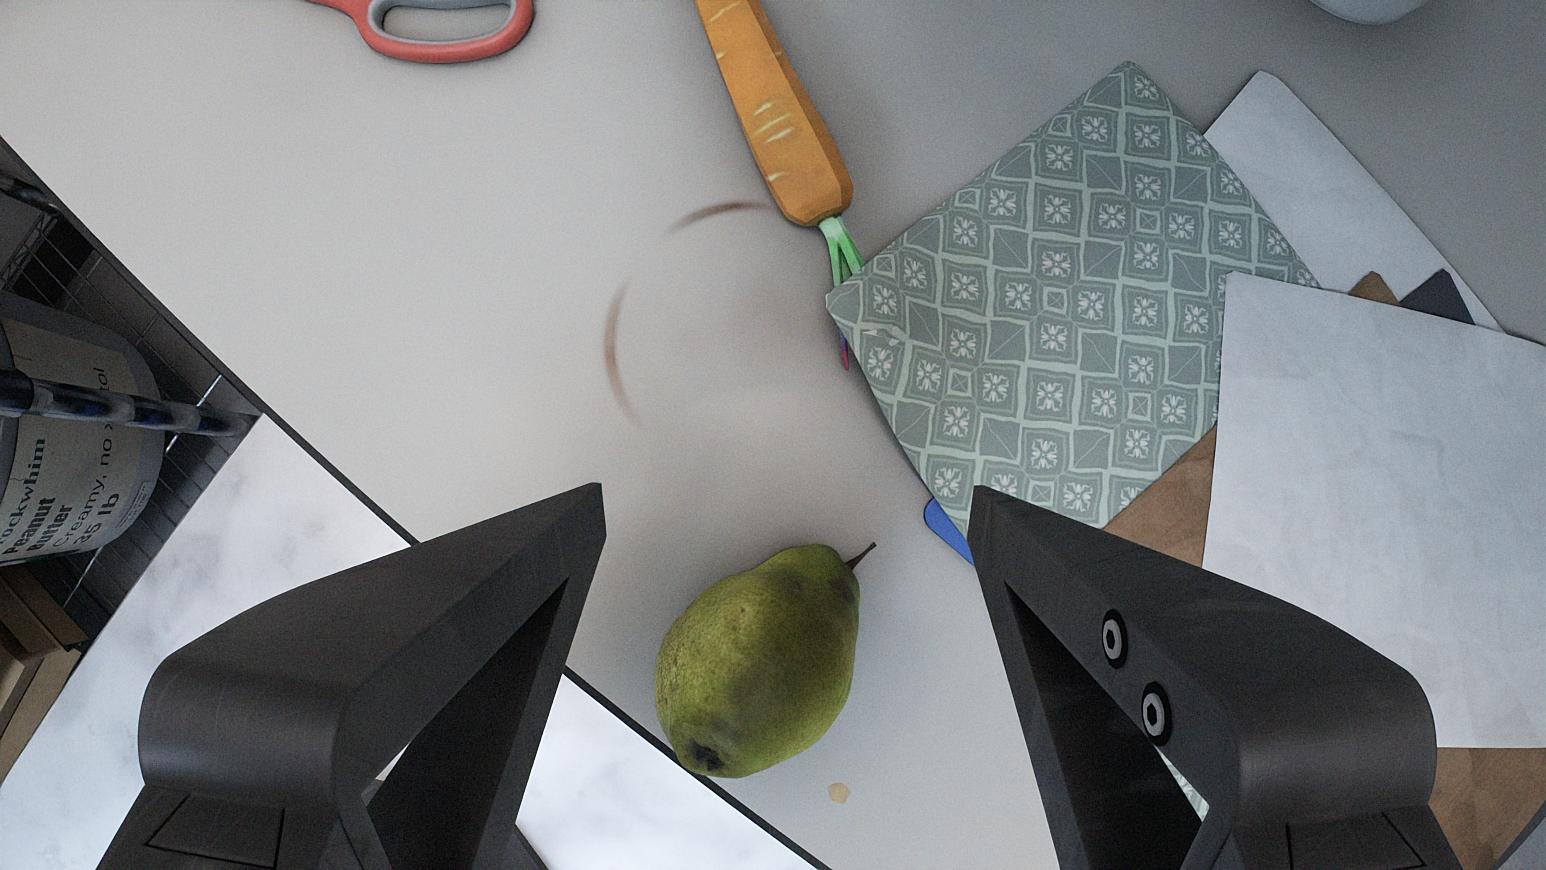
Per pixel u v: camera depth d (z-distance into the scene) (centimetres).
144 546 108.9
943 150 36.5
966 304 35.2
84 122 35.9
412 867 9.9
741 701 27.6
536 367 35.5
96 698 43.2
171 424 71.2
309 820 7.0
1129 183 36.1
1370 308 35.6
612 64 36.5
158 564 43.8
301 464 44.4
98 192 35.7
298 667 7.6
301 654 7.8
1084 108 36.6
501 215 35.9
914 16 36.9
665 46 36.6
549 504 13.1
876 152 36.4
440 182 36.0
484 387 35.4
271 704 7.2
